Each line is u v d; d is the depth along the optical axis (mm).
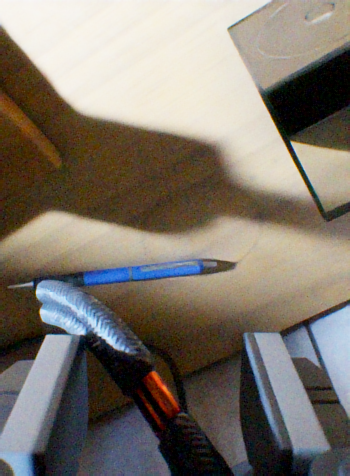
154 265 358
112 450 471
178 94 288
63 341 100
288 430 75
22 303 377
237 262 376
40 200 322
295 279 394
